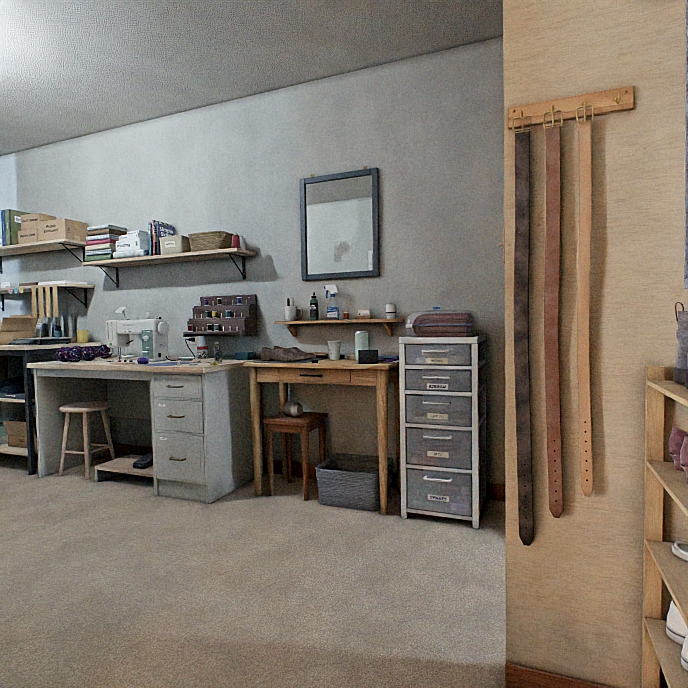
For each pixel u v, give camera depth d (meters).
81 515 2.432
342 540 2.102
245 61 2.620
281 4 2.156
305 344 2.948
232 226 3.114
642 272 1.063
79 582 1.788
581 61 1.089
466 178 2.533
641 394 1.075
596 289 1.100
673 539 1.063
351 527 2.235
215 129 3.130
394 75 2.656
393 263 2.708
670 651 0.948
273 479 2.952
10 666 1.343
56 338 3.317
